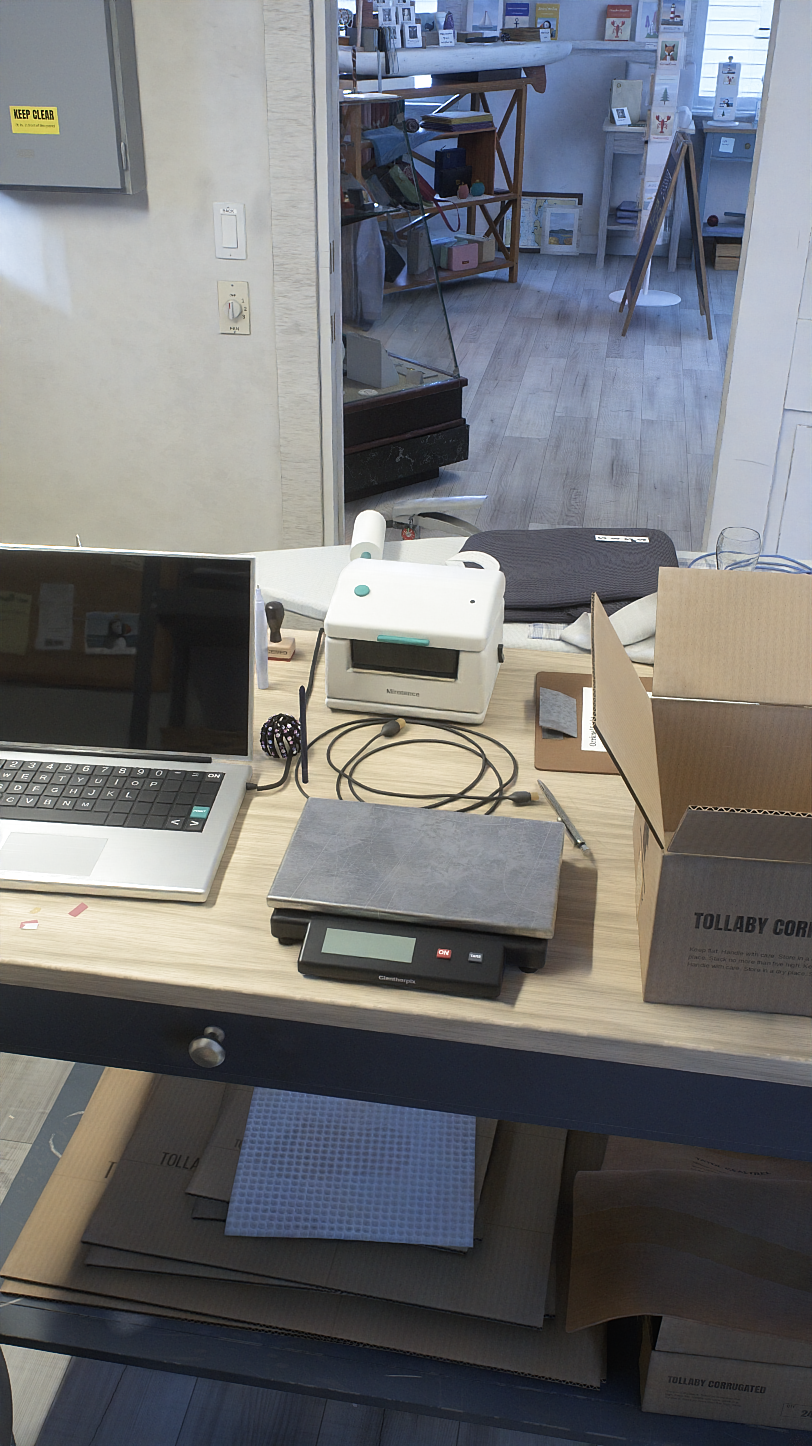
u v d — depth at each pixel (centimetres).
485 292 753.2
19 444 316.9
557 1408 145.7
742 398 272.1
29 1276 157.8
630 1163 168.7
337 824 129.5
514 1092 119.9
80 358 303.5
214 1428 174.5
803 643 127.8
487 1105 121.3
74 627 142.7
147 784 140.2
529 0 788.3
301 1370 149.3
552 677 164.8
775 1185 148.4
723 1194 147.3
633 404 569.5
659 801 112.5
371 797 141.8
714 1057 110.0
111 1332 153.3
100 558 140.8
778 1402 141.7
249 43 264.6
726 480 281.3
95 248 290.3
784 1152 118.4
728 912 108.6
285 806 140.2
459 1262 158.1
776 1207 146.2
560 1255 160.9
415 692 153.6
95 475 317.5
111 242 289.1
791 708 127.3
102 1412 176.3
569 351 643.9
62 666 143.7
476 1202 163.7
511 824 129.7
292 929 119.5
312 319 288.1
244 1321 153.2
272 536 317.6
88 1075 188.1
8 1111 221.6
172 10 264.0
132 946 120.4
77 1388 179.2
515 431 536.4
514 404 568.2
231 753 143.9
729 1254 141.7
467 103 821.9
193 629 141.5
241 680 142.2
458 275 740.2
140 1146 173.0
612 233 845.1
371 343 454.0
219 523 318.2
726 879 106.9
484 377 603.7
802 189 249.8
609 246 847.9
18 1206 168.5
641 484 484.2
